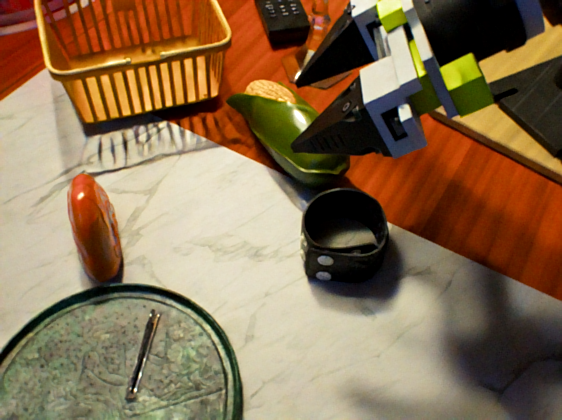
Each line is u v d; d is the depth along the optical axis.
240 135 0.594
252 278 0.487
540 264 0.500
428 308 0.471
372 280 0.487
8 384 0.429
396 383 0.433
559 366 0.442
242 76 0.650
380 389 0.430
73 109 0.613
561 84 0.600
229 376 0.433
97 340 0.451
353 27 0.428
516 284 0.485
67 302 0.467
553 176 0.554
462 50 0.360
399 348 0.450
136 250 0.504
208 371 0.436
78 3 0.615
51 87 0.634
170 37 0.671
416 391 0.429
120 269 0.492
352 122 0.337
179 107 0.619
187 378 0.433
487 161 0.573
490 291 0.481
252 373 0.437
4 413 0.417
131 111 0.587
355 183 0.555
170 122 0.605
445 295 0.478
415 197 0.544
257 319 0.464
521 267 0.498
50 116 0.606
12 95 0.626
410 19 0.356
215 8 0.592
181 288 0.481
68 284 0.483
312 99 0.627
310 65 0.448
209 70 0.577
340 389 0.430
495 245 0.512
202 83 0.637
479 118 0.592
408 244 0.509
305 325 0.461
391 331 0.458
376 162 0.571
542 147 0.567
